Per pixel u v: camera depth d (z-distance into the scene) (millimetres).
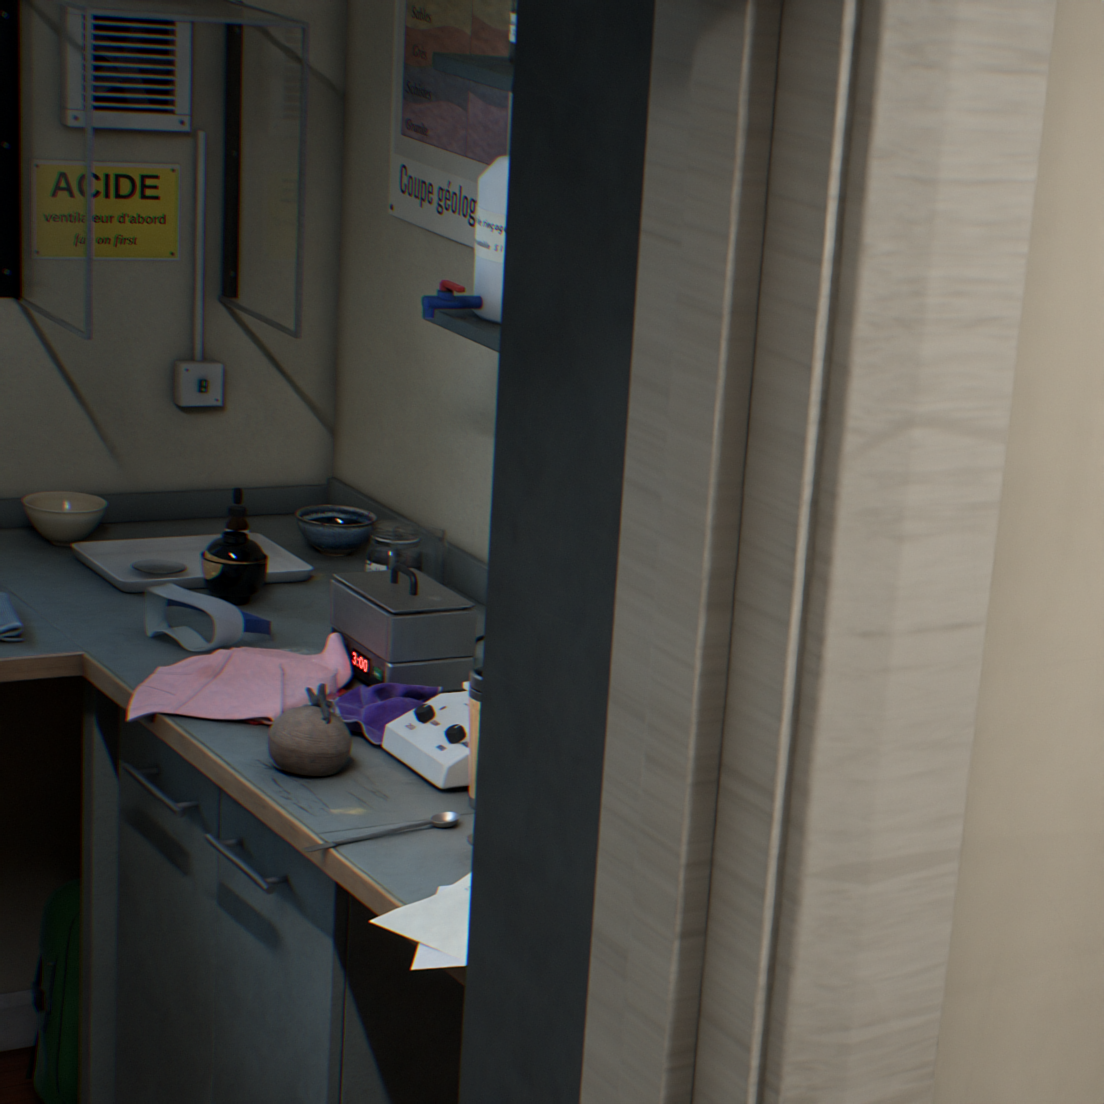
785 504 788
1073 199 810
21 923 4525
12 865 4484
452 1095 3484
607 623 1109
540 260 1120
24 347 4234
